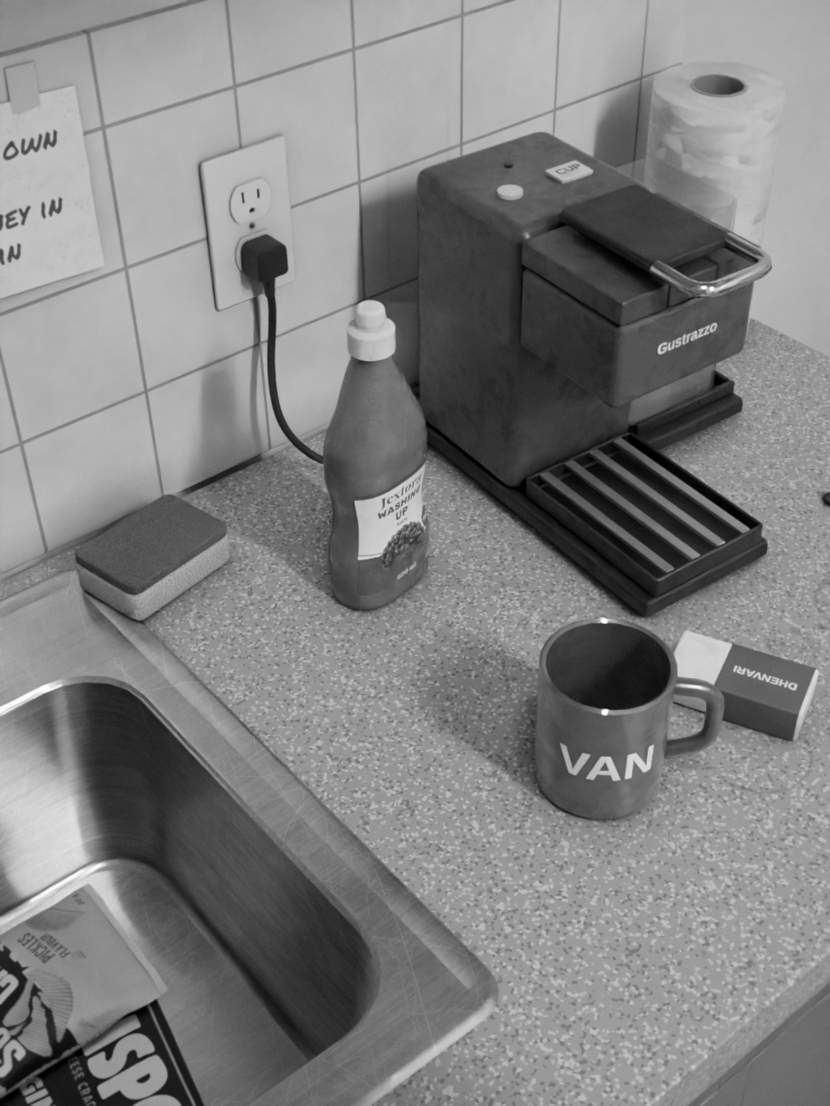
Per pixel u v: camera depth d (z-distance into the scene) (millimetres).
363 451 922
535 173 1005
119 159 936
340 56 1008
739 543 1015
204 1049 943
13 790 977
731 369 1241
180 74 933
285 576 1041
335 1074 740
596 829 862
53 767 991
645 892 827
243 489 1120
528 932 807
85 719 982
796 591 1022
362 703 944
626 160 1261
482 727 926
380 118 1059
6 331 946
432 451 1155
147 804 1014
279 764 899
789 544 1061
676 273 871
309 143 1029
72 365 994
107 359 1010
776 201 1454
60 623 1003
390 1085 735
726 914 814
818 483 1117
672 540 1010
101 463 1054
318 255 1087
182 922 1018
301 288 1093
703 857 845
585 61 1166
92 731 989
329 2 979
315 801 876
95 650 982
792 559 1048
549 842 855
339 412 922
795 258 1530
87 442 1036
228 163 986
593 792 847
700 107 1113
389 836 860
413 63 1053
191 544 1018
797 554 1052
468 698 946
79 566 1012
